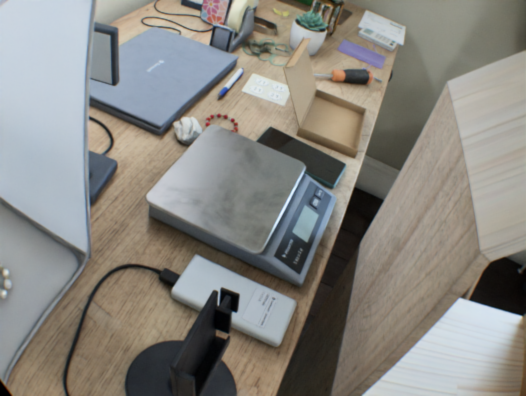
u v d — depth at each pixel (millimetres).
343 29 1268
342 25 1292
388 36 1336
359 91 995
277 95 886
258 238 553
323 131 832
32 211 509
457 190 393
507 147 371
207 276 524
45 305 447
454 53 1518
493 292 1720
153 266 531
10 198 516
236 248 554
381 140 1835
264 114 827
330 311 751
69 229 496
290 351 495
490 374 637
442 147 474
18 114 415
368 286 580
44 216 503
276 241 572
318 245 608
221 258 568
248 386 450
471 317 725
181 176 597
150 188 623
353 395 476
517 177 336
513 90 427
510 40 1394
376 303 518
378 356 438
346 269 751
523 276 1842
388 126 1788
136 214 582
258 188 618
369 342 486
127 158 654
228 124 777
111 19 990
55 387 381
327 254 617
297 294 556
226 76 895
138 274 517
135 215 581
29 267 474
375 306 517
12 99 406
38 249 496
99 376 410
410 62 1604
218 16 1033
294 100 772
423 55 1569
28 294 448
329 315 747
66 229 499
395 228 554
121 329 459
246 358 475
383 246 579
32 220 518
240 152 664
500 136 388
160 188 571
